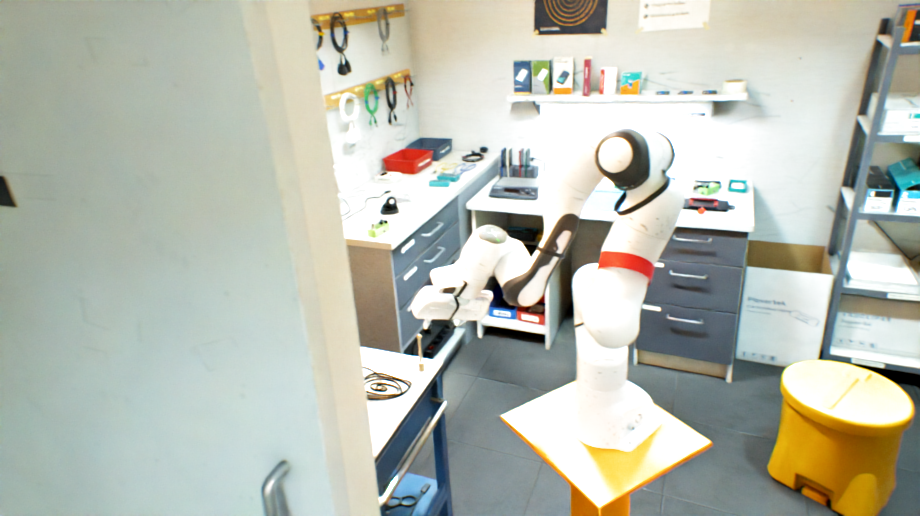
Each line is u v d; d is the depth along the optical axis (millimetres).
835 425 2157
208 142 765
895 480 2426
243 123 735
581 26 3120
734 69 2957
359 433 1105
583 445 1447
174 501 1097
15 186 923
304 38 855
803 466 2304
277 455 953
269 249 798
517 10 3207
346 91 2886
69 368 1055
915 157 2853
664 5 2958
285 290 816
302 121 865
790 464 2355
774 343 3027
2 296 1039
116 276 925
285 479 968
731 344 2861
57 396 1098
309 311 834
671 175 3238
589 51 3153
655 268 2850
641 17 3010
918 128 2506
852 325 2925
